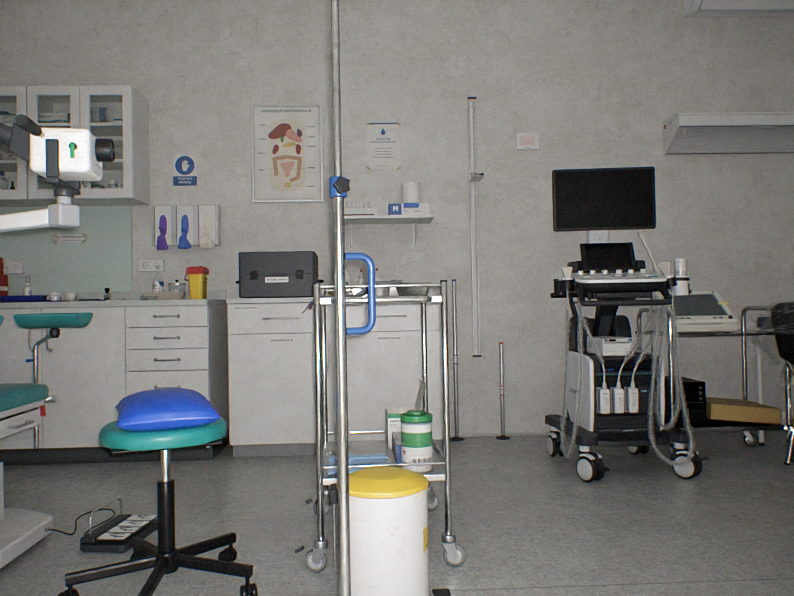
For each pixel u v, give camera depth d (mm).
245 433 3843
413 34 4399
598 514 2745
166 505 2048
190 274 3935
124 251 4303
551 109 4428
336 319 1453
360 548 1817
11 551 2266
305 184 4351
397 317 3886
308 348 3863
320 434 2200
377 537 1803
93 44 4317
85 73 4312
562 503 2903
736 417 3541
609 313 3590
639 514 2736
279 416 3852
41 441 3752
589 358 3357
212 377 3887
